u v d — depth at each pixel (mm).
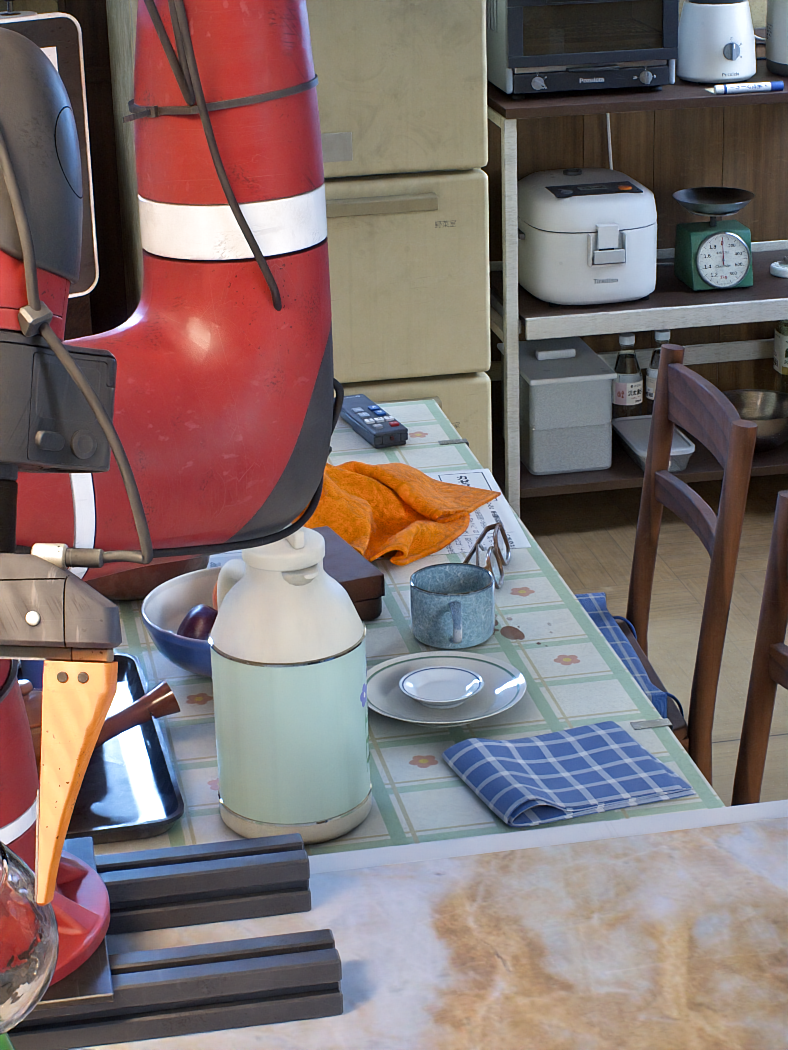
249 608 1901
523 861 1559
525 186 4639
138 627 2419
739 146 4958
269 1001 1372
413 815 2002
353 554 2460
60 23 1243
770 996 1390
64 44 1248
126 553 904
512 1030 1364
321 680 1901
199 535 1262
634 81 4437
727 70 4500
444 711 2182
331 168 4032
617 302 4596
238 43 1200
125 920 1477
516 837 1598
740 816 1617
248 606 1903
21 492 1184
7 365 882
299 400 1268
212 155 1204
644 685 2819
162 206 1240
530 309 4563
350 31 3954
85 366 918
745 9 4497
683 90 4474
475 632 2333
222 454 1243
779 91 4438
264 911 1495
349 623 1921
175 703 2065
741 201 4692
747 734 2531
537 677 2270
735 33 4486
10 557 895
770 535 4661
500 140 4849
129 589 2458
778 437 4747
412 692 2198
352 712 1935
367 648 2350
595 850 1571
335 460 2918
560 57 4376
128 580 2453
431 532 2615
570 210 4484
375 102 4006
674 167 4946
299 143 1236
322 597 1909
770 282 4714
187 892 1479
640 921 1479
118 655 2299
